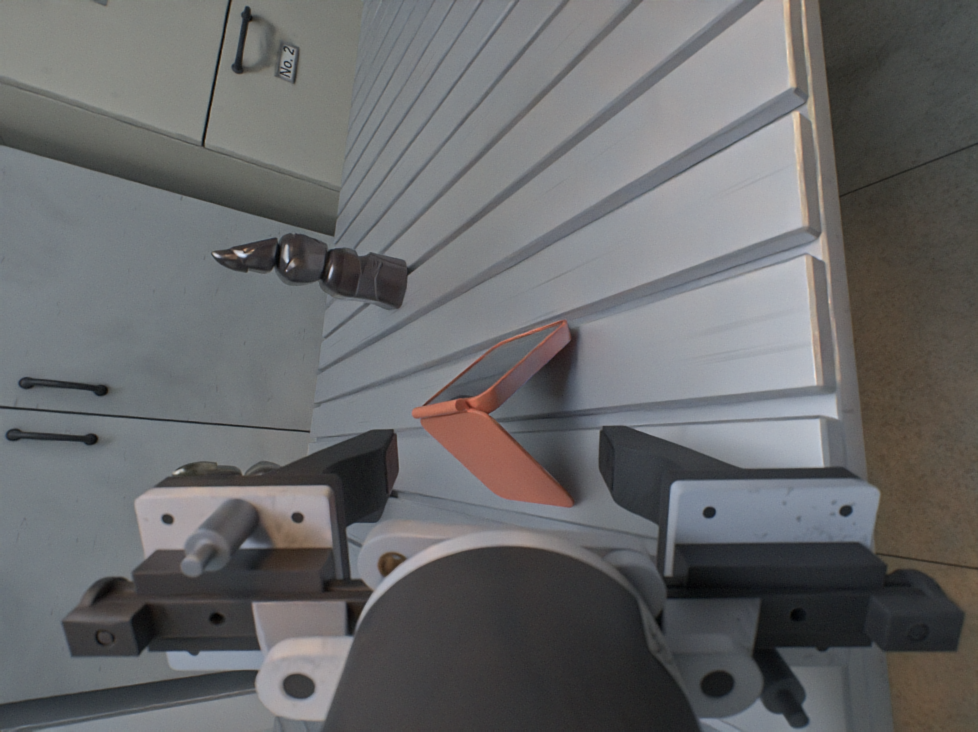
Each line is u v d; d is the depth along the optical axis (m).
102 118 0.841
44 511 0.810
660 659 0.067
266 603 0.101
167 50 0.886
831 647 0.104
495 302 0.351
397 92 0.663
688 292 0.211
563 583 0.071
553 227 0.303
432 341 0.436
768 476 0.110
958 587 0.668
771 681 0.102
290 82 0.995
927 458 0.716
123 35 0.853
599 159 0.275
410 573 0.080
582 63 0.303
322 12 1.056
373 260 0.503
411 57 0.629
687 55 0.240
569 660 0.058
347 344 0.688
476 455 0.272
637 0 0.274
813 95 0.191
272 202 1.090
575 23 0.317
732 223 0.197
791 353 0.170
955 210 0.731
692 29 0.231
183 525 0.109
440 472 0.385
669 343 0.215
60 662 0.793
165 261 0.952
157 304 0.935
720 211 0.203
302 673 0.086
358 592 0.103
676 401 0.208
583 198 0.282
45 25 0.797
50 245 0.865
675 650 0.084
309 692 0.087
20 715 0.856
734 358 0.188
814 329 0.166
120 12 0.856
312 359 1.069
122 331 0.901
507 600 0.067
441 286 0.437
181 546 0.110
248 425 0.985
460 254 0.413
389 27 0.762
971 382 0.687
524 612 0.064
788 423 0.168
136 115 0.845
